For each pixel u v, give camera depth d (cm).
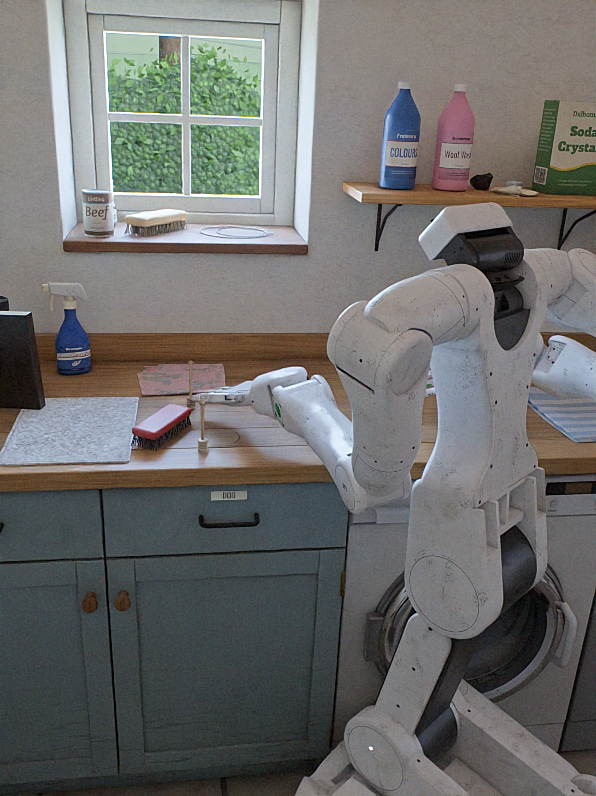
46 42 167.6
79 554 149.1
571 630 167.3
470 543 110.7
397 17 175.6
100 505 146.0
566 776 143.7
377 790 139.7
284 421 137.2
